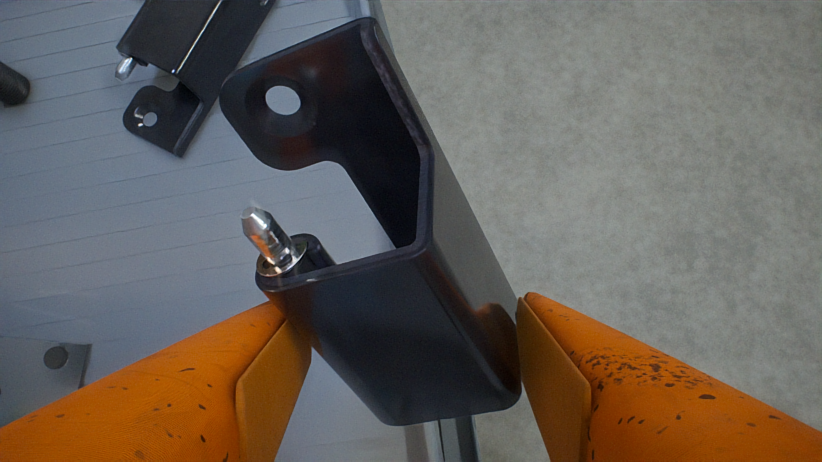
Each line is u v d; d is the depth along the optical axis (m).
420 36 1.234
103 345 0.272
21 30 0.312
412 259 0.104
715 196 1.106
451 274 0.110
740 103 1.136
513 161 1.160
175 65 0.256
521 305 0.144
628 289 1.089
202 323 0.269
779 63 1.144
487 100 1.190
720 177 1.112
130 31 0.263
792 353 1.038
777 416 0.076
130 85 0.298
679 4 1.190
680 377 0.089
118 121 0.295
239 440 0.092
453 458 0.915
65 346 0.263
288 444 0.255
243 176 0.282
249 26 0.285
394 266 0.105
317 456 0.253
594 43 1.191
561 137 1.159
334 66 0.117
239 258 0.274
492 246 1.130
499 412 1.069
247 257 0.273
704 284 1.077
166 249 0.279
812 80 1.131
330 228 0.272
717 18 1.175
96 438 0.068
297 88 0.122
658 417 0.077
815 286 1.056
